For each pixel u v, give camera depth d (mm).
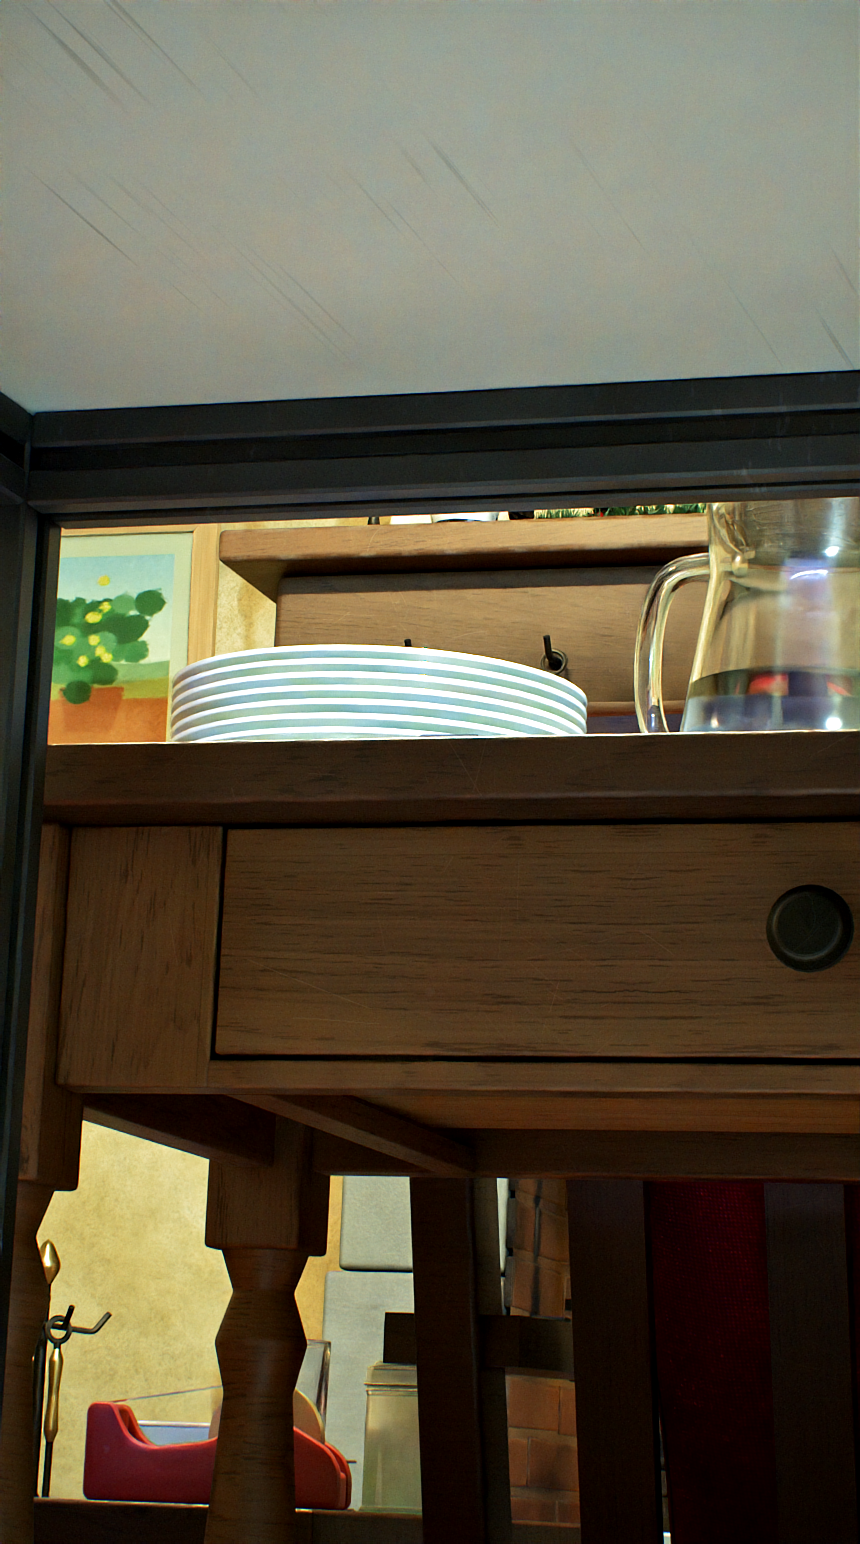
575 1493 4373
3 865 1384
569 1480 4340
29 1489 1501
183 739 1769
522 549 4071
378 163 1143
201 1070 1503
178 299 1278
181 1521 2048
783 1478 1993
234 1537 1802
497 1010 1474
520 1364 2033
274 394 1381
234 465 1387
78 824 1541
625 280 1239
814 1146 1774
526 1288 4161
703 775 1426
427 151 1131
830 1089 1431
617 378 1344
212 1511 1815
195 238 1217
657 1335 2100
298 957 1502
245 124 1116
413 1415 2491
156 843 1529
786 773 1417
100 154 1146
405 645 4091
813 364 1319
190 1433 2439
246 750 1481
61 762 1503
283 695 1723
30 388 1388
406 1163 1829
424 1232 2038
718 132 1106
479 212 1181
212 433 1392
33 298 1284
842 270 1220
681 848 1466
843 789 1410
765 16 1021
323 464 1376
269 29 1044
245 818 1511
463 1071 1474
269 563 4167
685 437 1344
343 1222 4180
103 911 1530
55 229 1214
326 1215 1866
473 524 4092
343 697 1718
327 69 1071
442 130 1113
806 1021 1438
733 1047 1444
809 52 1044
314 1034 1493
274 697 1727
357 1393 4121
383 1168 1831
